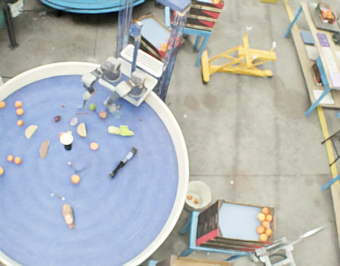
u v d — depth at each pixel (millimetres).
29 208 2964
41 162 3174
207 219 2994
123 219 3067
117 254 2920
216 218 2818
